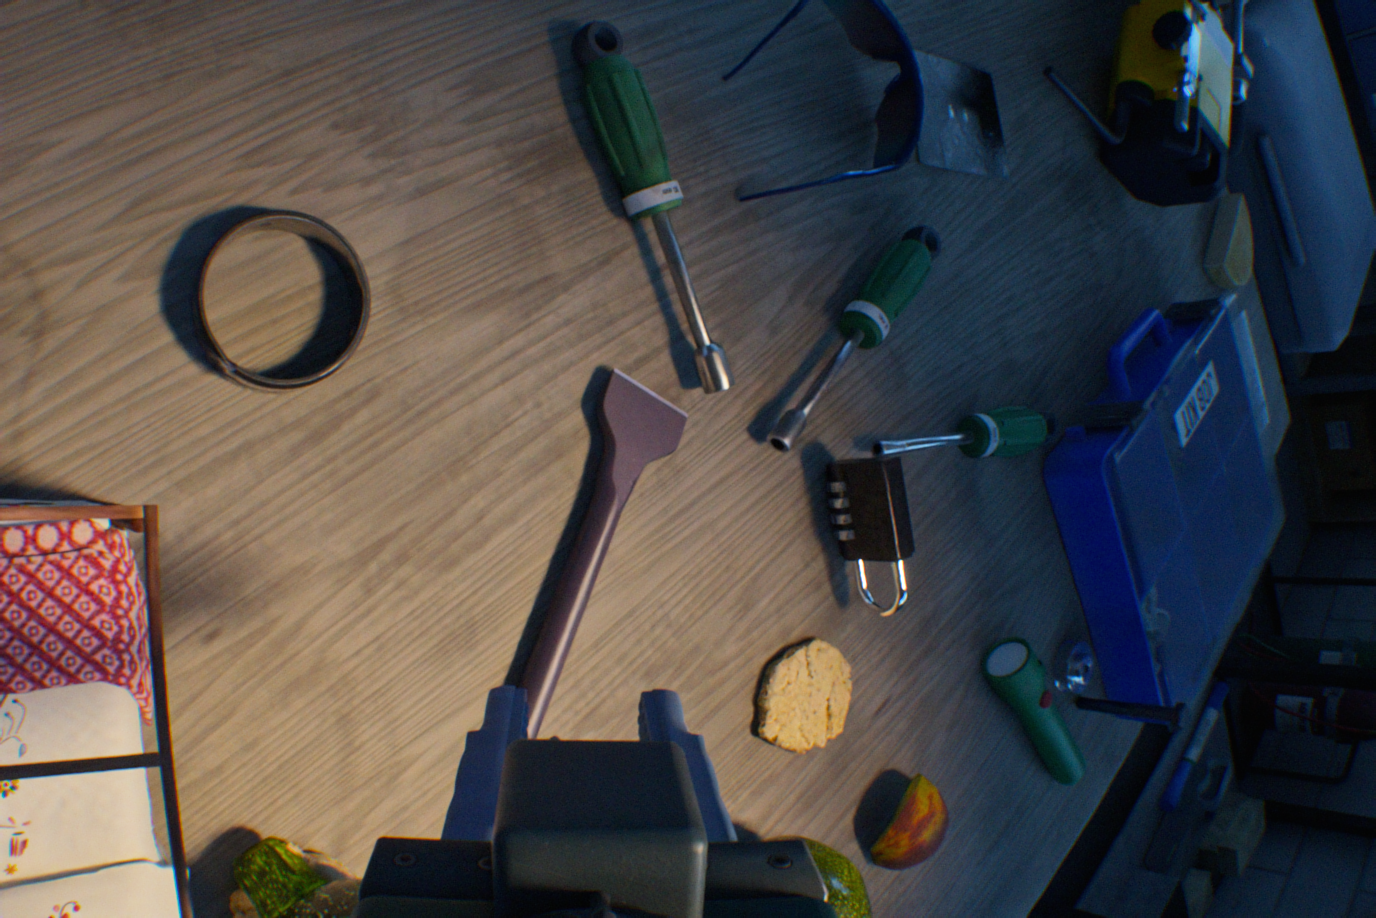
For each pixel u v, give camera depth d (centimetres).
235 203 35.2
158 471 33.2
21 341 30.1
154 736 32.4
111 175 32.1
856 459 52.9
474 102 41.8
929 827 53.4
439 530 40.2
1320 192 102.1
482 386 41.7
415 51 40.1
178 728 33.0
